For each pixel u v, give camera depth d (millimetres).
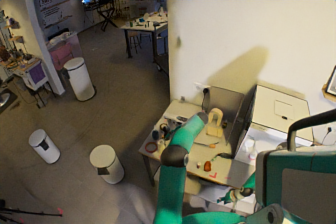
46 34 4431
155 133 1244
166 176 517
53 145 1897
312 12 690
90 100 2819
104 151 1594
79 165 1927
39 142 1648
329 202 89
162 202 501
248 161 1135
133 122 2447
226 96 1252
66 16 4847
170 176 513
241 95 1193
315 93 988
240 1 870
